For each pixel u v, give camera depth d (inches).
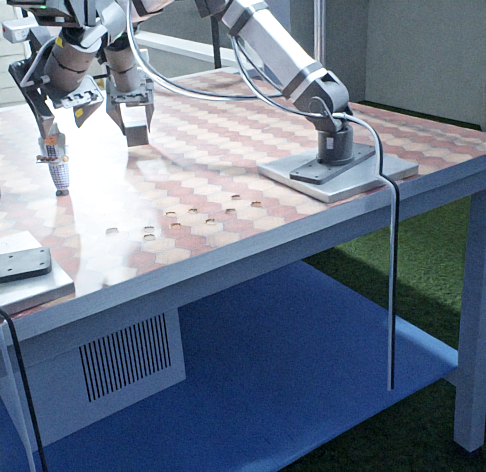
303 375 58.33
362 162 45.40
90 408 54.19
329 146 43.69
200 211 41.20
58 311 32.03
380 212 43.52
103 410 55.00
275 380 57.95
